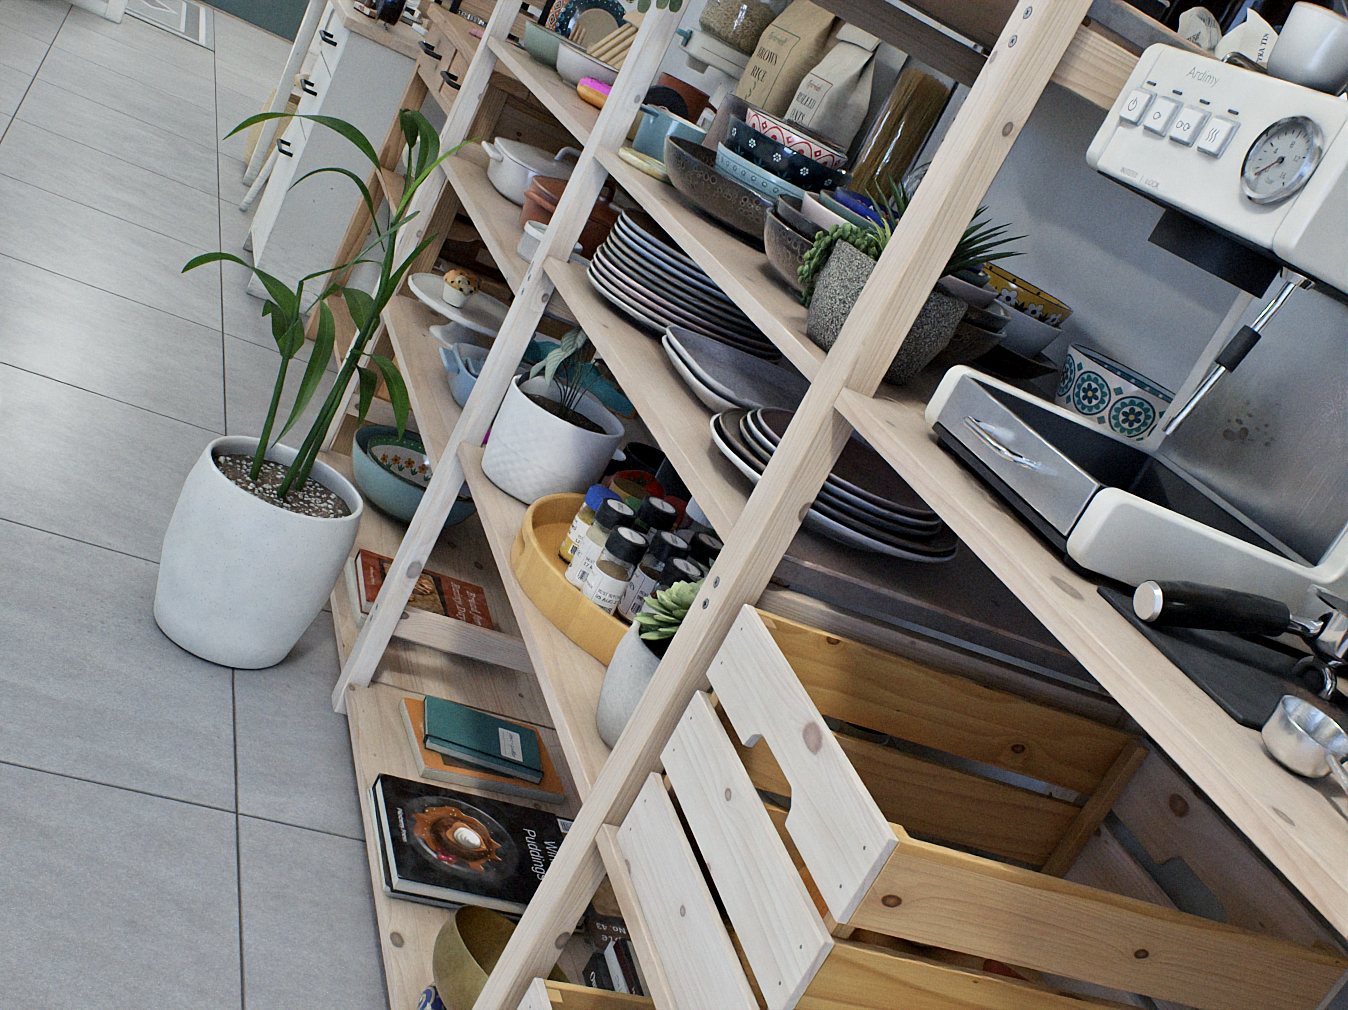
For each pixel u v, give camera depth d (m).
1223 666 0.899
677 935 1.153
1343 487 1.025
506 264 2.103
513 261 2.129
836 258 1.266
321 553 2.099
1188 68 1.006
